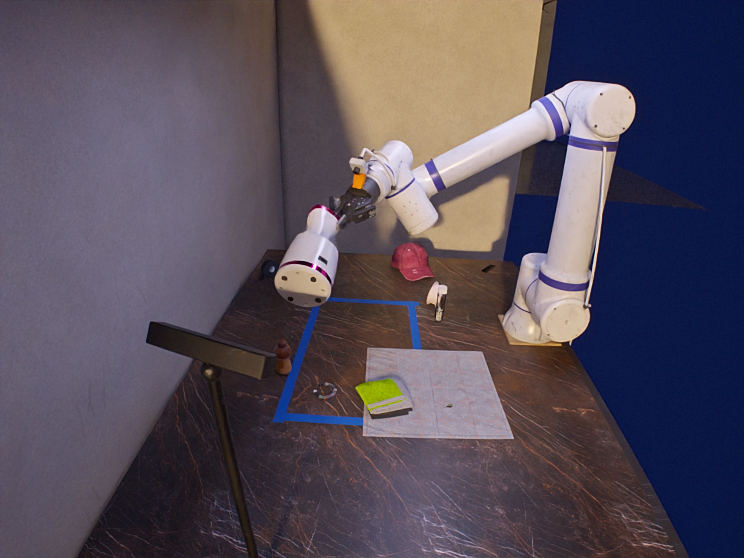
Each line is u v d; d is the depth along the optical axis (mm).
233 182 1928
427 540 836
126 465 1125
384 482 968
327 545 821
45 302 814
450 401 1223
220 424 532
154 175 1233
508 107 2585
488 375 1333
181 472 960
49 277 823
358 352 1426
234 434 1080
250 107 2086
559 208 1171
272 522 862
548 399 1235
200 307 1636
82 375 940
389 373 1331
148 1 1084
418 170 1269
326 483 960
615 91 955
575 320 1243
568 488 949
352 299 1748
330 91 2598
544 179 7655
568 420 1155
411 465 1015
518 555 802
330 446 1061
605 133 1003
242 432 1088
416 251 1966
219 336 1477
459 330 1566
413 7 2353
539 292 1284
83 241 930
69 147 854
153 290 1270
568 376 1333
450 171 1238
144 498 886
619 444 1069
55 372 846
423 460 1029
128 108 1063
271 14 2297
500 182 2808
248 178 2143
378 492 942
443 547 822
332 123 2688
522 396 1247
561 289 1217
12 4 639
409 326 1580
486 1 2313
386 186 1063
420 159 2767
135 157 1122
